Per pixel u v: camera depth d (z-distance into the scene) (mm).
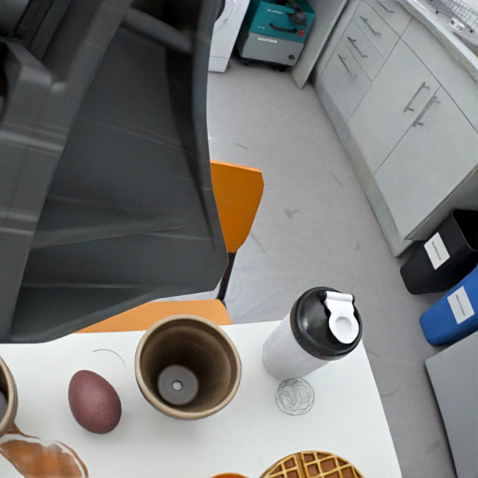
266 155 1911
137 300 99
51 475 364
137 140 78
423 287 1640
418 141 1543
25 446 372
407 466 1245
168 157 86
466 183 1361
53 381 429
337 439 498
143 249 98
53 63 51
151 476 405
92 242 85
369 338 1509
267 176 1830
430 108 1460
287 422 493
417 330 1606
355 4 1850
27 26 67
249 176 651
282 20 2035
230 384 414
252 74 2304
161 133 81
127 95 71
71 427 407
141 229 85
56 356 447
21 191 50
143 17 53
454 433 1277
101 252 89
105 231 74
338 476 454
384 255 1787
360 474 460
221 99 2061
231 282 1460
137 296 99
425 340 1589
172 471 416
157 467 414
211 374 459
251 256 1552
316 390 530
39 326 70
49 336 71
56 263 81
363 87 1866
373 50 1763
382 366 1455
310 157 2010
